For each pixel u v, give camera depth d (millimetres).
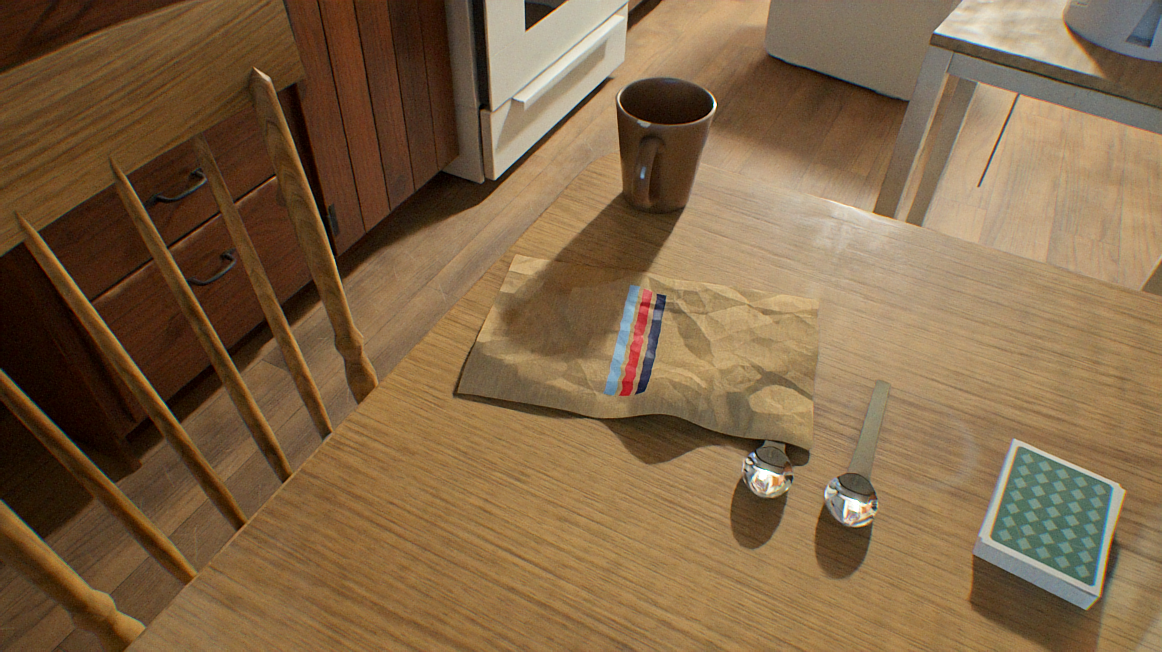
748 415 544
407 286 1778
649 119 720
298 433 1479
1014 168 2182
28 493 1373
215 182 690
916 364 592
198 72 650
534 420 546
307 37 1377
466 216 1968
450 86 1811
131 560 1289
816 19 2447
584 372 572
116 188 616
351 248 1842
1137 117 955
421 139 1779
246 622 439
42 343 1220
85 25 1030
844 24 2401
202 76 654
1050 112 2409
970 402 567
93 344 1203
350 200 1630
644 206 666
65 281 587
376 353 1629
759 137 2266
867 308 635
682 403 540
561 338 600
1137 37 1004
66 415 1395
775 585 463
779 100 2422
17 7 951
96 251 1153
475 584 459
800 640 439
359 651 429
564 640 436
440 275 1807
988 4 1102
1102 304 645
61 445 602
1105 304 645
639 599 454
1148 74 962
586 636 438
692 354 583
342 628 438
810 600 456
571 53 2107
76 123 576
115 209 1158
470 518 490
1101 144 2283
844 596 459
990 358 598
